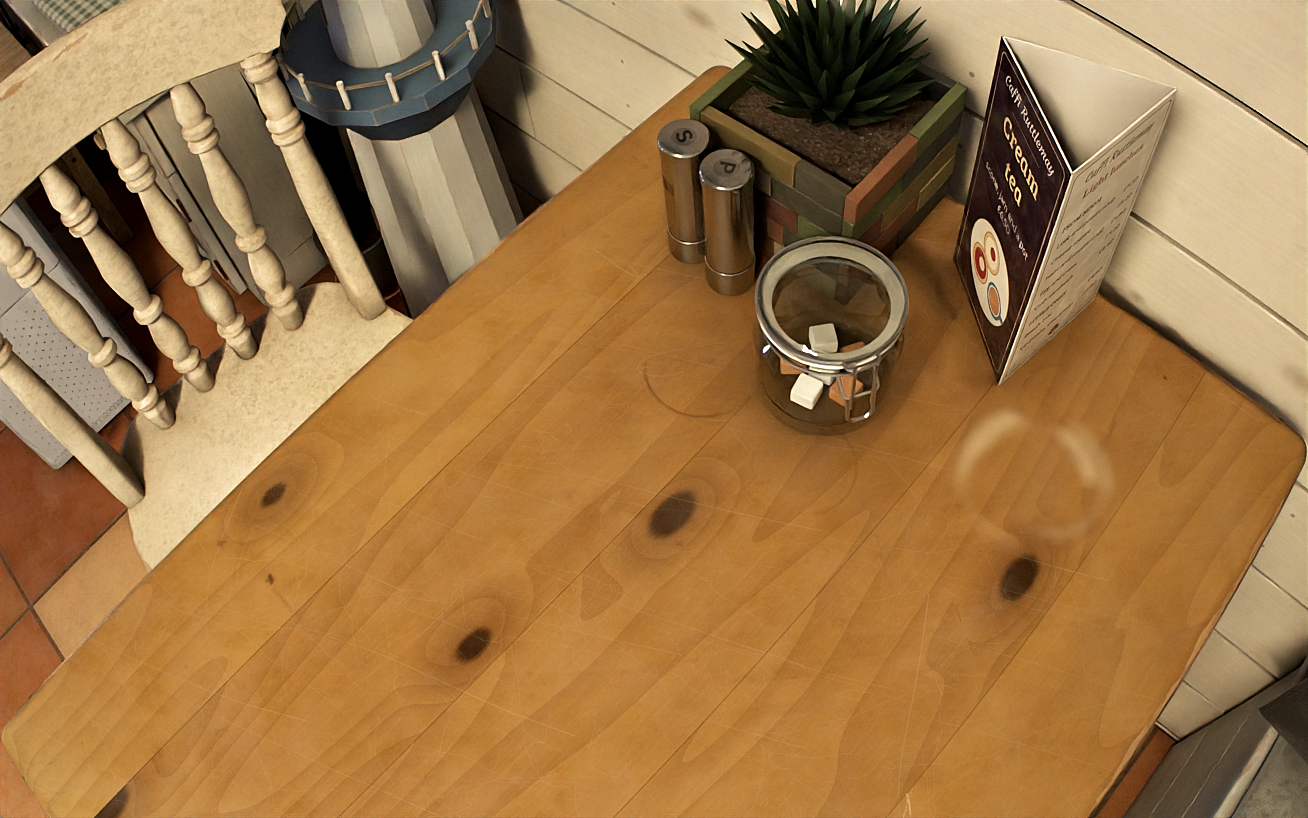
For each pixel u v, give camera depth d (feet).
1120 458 2.164
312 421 2.329
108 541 4.940
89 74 2.693
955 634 2.006
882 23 2.091
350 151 5.335
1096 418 2.215
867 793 1.866
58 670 2.055
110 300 5.713
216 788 1.917
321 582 2.135
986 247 2.187
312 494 2.238
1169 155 2.234
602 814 1.877
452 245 4.351
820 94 2.143
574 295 2.450
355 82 3.554
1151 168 2.305
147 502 3.387
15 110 2.583
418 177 3.999
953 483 2.165
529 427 2.289
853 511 2.150
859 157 2.220
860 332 2.356
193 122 2.985
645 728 1.956
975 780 1.860
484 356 2.384
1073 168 2.049
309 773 1.932
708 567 2.110
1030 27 2.284
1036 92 1.924
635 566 2.120
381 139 3.820
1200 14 1.900
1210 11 1.875
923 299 2.390
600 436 2.268
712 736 1.941
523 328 2.414
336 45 3.554
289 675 2.036
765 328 2.019
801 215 2.248
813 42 2.123
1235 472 2.125
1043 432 2.207
